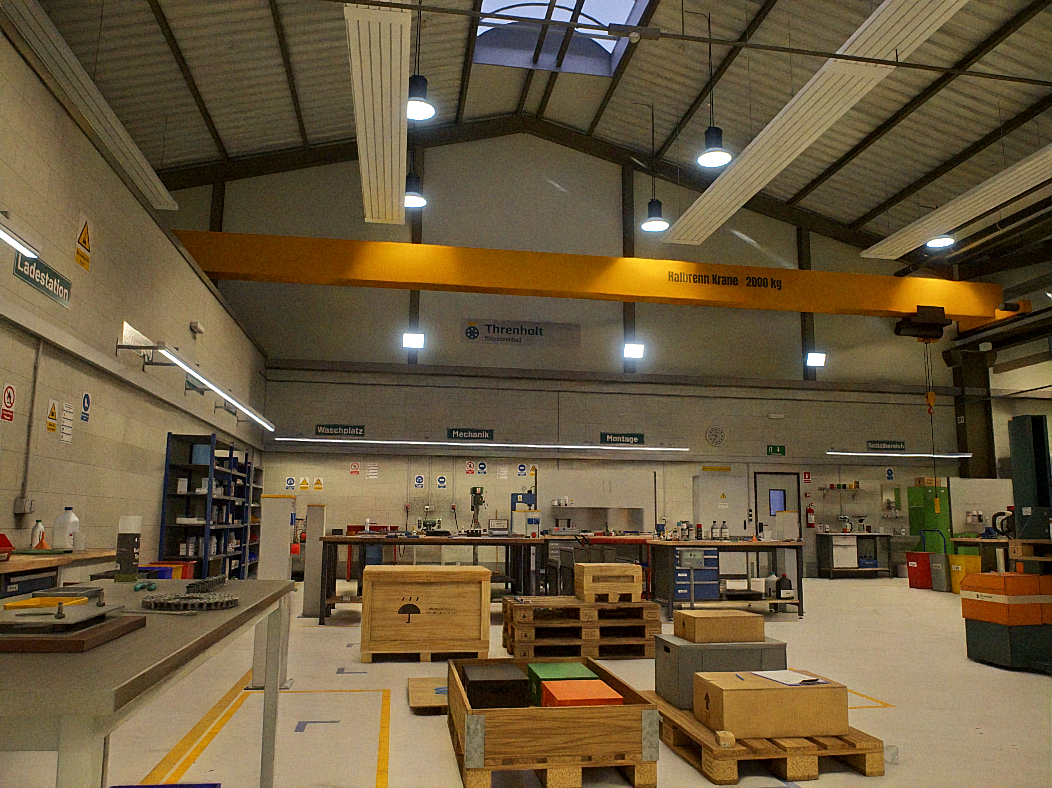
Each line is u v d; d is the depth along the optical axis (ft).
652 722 10.762
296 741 12.718
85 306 20.222
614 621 20.850
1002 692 16.734
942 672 19.035
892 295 49.889
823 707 11.645
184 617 5.142
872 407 54.372
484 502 47.279
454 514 48.693
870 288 49.702
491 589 41.355
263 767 7.899
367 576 20.123
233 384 38.790
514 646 20.472
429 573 20.384
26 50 16.306
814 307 48.987
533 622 20.500
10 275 16.224
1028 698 16.136
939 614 31.239
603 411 51.198
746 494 50.913
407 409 49.171
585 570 21.543
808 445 53.177
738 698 11.505
